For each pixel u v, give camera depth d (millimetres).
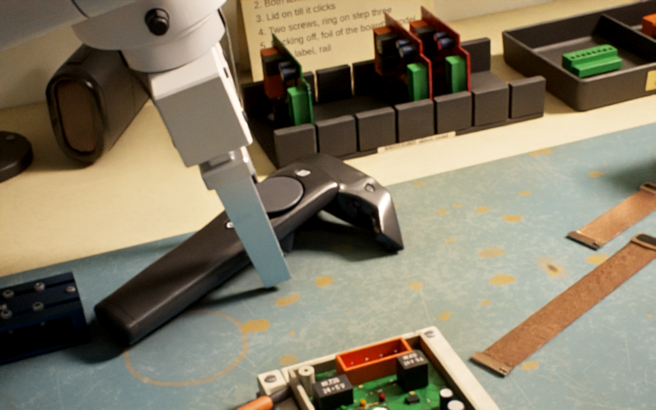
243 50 896
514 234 659
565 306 590
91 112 749
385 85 822
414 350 535
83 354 581
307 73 820
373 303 605
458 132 781
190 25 501
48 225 707
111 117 765
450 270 629
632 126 779
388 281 623
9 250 683
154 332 594
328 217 690
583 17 905
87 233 695
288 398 513
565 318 581
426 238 661
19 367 574
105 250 676
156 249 669
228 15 909
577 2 1007
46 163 785
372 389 511
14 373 570
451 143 774
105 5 401
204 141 536
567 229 660
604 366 546
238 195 566
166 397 546
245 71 912
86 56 757
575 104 803
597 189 700
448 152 762
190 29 516
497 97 777
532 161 739
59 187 752
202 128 531
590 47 901
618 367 544
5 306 585
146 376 561
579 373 542
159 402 542
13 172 768
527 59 851
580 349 559
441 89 822
